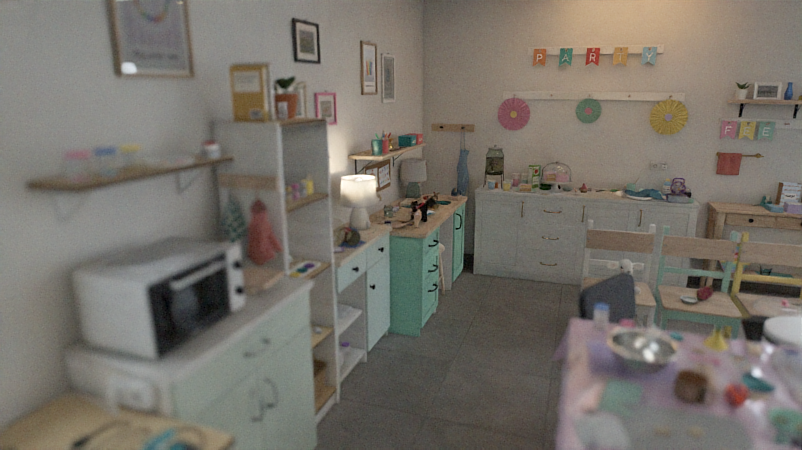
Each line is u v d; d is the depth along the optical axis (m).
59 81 1.487
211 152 1.904
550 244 4.426
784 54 3.849
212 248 1.717
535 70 4.488
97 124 1.622
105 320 1.486
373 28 3.644
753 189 4.148
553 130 4.564
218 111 2.167
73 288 1.590
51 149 1.483
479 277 4.672
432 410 2.730
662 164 4.294
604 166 4.495
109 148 1.512
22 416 1.436
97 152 1.478
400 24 4.154
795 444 1.322
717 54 3.999
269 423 1.936
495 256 4.629
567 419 1.451
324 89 3.037
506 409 2.734
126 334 1.470
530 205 4.400
